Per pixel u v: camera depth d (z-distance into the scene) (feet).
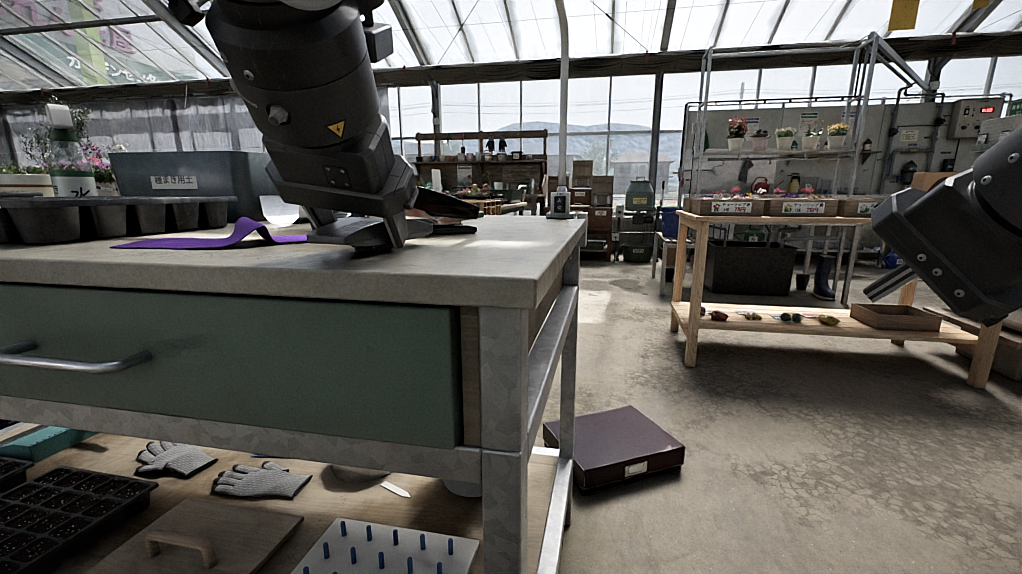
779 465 4.664
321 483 3.367
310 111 0.923
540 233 2.060
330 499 3.193
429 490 3.285
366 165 1.091
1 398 1.594
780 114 17.620
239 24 0.812
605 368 7.198
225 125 21.750
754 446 5.010
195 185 2.729
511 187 19.723
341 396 1.241
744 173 18.190
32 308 1.407
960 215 1.079
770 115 17.698
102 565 2.538
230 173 2.670
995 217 1.014
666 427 5.410
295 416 1.291
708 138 18.333
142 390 1.391
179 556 2.600
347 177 1.131
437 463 1.274
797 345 8.247
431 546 2.708
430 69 18.470
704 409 5.853
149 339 1.337
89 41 20.455
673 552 3.547
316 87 0.890
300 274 1.148
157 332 1.325
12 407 1.593
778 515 3.949
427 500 3.180
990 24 15.045
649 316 10.139
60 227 1.660
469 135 20.256
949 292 1.147
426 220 2.668
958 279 1.120
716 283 12.307
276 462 3.625
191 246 1.528
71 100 23.293
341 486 3.333
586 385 6.573
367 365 1.201
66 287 1.365
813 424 5.477
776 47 15.832
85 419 1.530
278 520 2.882
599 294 12.273
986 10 14.209
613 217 20.293
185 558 2.586
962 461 4.729
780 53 11.723
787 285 11.945
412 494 3.243
